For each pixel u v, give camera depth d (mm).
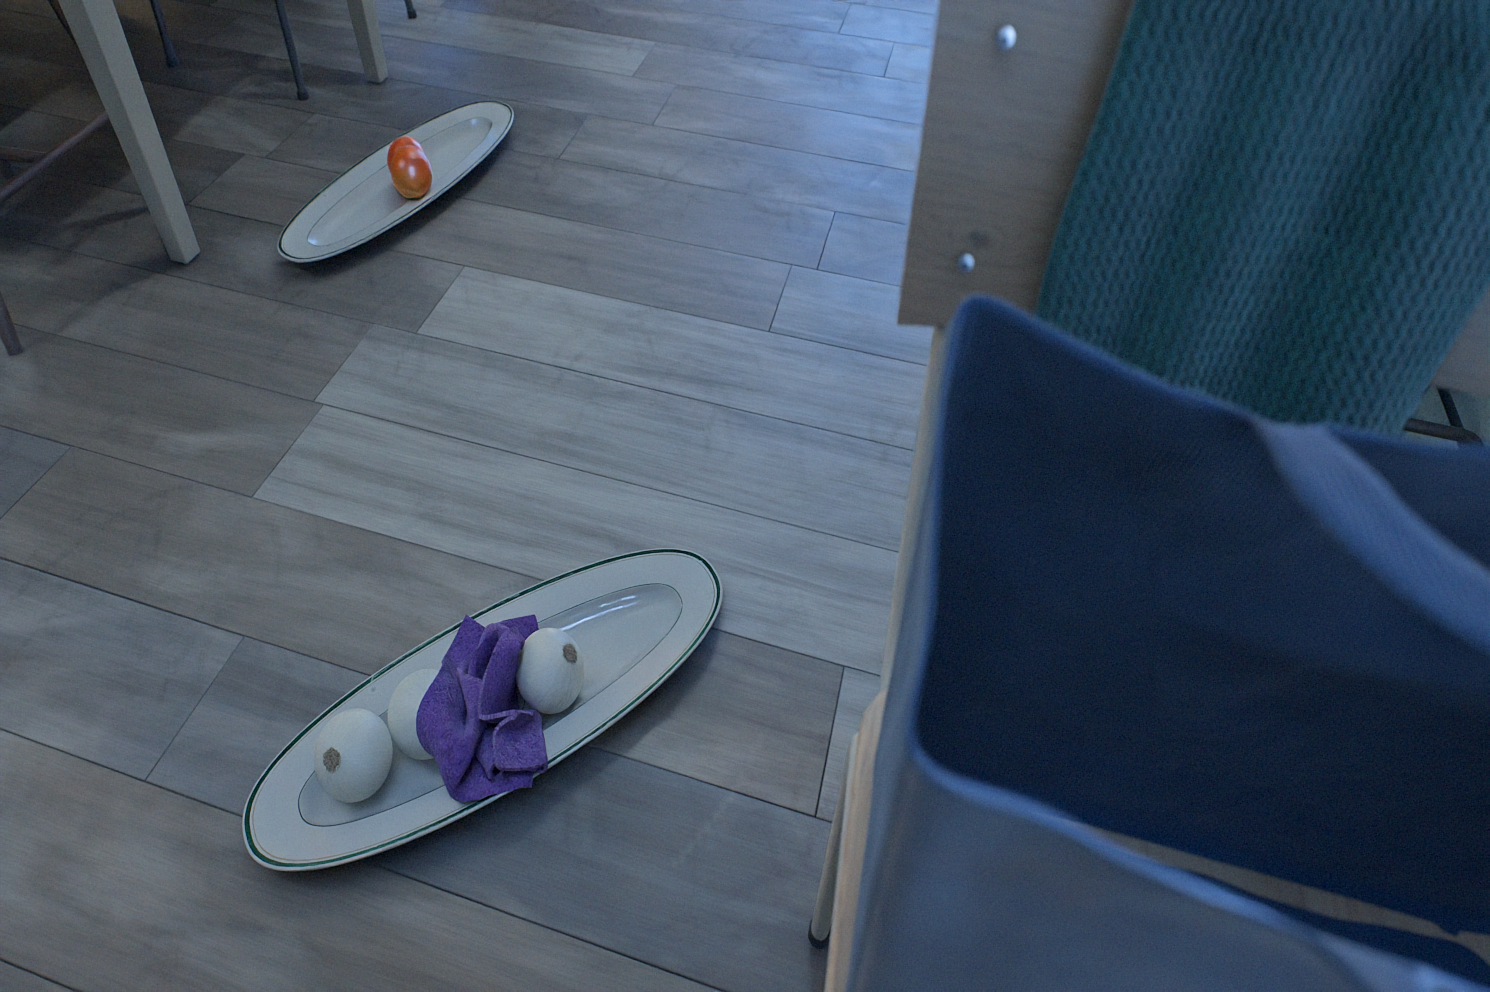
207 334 1541
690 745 1079
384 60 2120
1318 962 253
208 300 1600
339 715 995
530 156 1929
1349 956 207
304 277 1647
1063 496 377
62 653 1142
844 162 1935
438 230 1749
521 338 1548
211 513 1291
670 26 2353
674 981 915
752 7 2438
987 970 324
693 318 1591
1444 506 321
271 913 949
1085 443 347
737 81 2163
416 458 1366
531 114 2045
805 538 1282
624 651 1148
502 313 1591
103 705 1098
